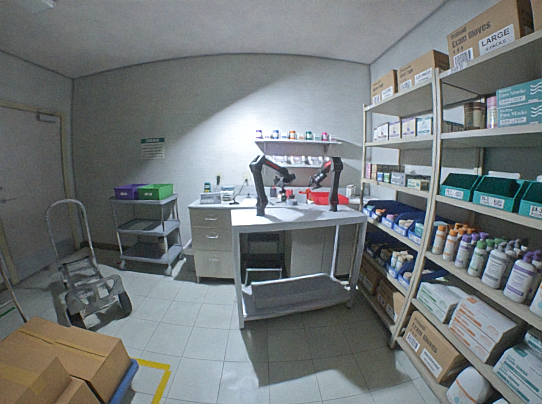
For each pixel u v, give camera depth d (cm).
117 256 232.4
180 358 104.4
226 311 158.0
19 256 138.0
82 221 239.3
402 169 158.3
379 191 222.1
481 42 53.4
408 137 110.6
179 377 90.2
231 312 157.1
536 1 29.6
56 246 191.4
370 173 167.9
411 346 93.5
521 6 35.4
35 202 163.9
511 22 39.2
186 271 218.8
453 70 68.2
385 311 132.1
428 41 118.2
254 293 151.3
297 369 102.0
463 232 78.2
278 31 166.6
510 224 71.4
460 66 63.7
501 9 40.9
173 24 142.7
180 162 232.3
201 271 193.6
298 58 215.8
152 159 229.8
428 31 115.1
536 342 37.0
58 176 199.2
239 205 185.0
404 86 113.5
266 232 251.4
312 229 189.9
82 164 225.0
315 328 138.5
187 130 226.1
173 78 213.6
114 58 180.0
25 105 139.6
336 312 155.5
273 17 144.3
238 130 228.9
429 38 116.3
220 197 189.6
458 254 73.5
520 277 42.7
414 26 127.4
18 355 37.6
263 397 82.9
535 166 58.3
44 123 169.4
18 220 140.9
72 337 67.4
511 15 38.3
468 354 54.1
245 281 196.7
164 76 212.3
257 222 128.3
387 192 205.1
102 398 52.8
